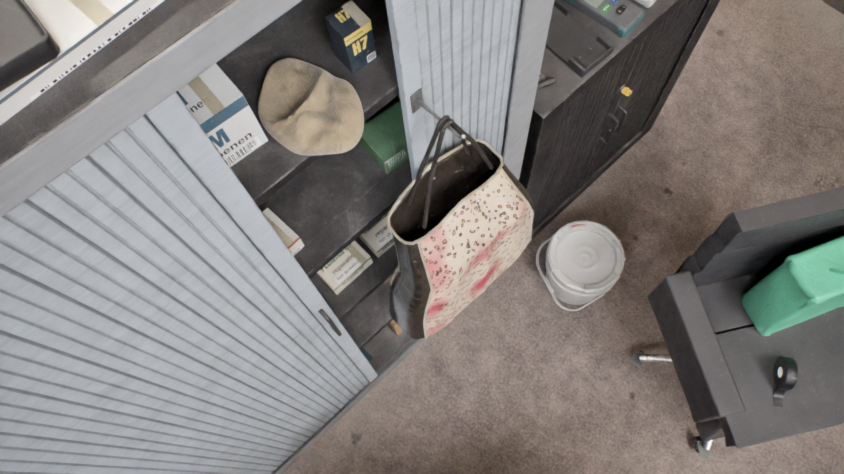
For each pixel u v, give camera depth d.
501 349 2.321
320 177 1.330
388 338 2.274
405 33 0.856
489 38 1.051
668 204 2.504
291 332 1.347
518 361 2.303
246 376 1.340
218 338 1.114
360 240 1.653
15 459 0.920
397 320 1.473
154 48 0.588
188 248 0.857
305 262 1.264
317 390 1.818
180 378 1.119
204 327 1.047
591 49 1.564
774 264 1.783
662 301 1.766
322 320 1.421
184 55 0.603
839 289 1.501
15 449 0.902
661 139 2.607
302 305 1.286
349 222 1.292
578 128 1.853
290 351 1.438
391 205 1.312
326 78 0.962
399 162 1.323
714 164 2.559
